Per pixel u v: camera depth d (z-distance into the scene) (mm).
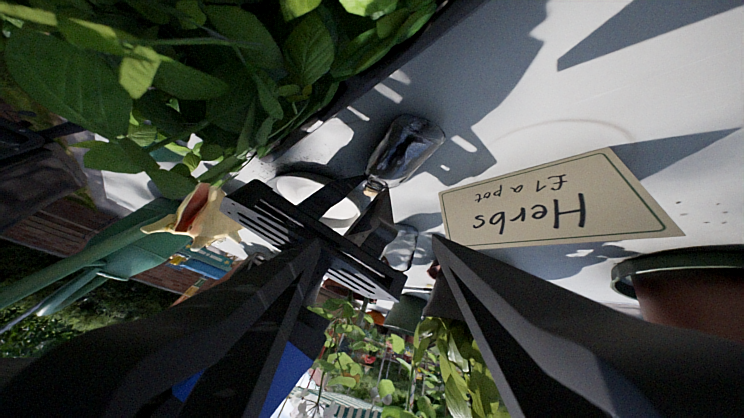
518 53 114
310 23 57
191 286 4642
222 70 59
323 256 139
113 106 52
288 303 75
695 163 133
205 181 86
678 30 93
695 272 187
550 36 105
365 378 8137
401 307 572
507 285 54
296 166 250
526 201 158
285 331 72
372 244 162
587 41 103
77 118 52
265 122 59
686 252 194
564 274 283
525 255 271
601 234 123
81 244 4127
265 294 63
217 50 66
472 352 212
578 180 142
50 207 4155
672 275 196
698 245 184
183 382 78
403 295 604
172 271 5023
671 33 94
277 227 130
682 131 122
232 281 66
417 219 272
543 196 152
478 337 64
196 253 3177
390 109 160
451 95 140
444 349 222
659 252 203
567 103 126
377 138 185
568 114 130
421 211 255
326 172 242
